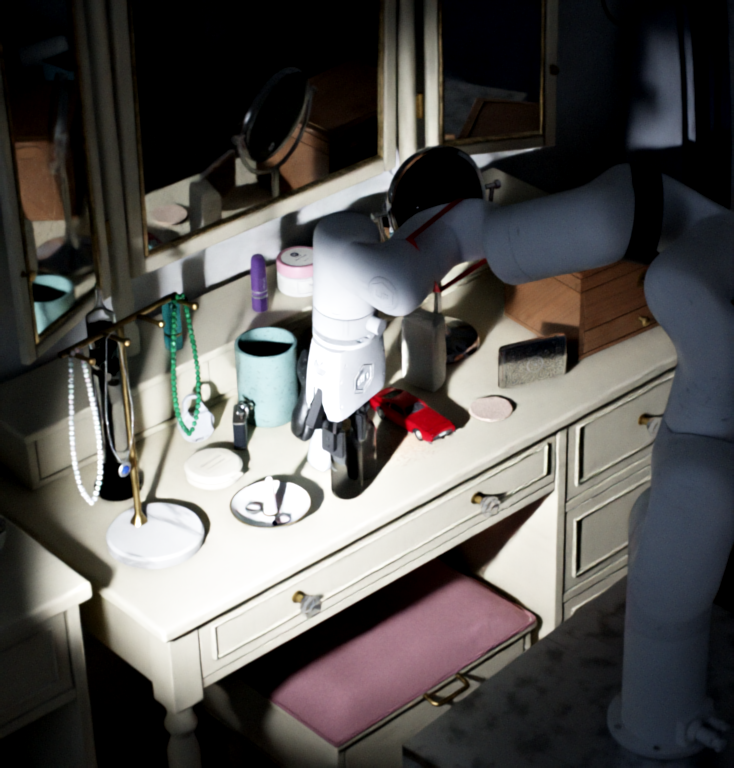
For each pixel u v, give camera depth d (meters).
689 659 2.422
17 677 2.406
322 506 2.655
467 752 2.490
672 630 2.395
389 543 2.701
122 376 2.500
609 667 2.612
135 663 2.594
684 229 2.310
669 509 2.232
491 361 2.930
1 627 2.342
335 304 2.472
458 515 2.774
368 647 2.908
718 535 2.241
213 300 2.916
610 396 2.864
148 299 2.906
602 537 3.013
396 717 2.876
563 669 2.610
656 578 2.276
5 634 2.347
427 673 2.898
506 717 2.540
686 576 2.267
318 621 2.668
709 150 3.324
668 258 2.203
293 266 2.892
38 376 2.763
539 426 2.793
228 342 2.822
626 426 2.950
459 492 2.752
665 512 2.236
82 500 2.679
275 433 2.795
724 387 2.232
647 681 2.441
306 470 2.722
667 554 2.258
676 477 2.223
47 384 2.746
